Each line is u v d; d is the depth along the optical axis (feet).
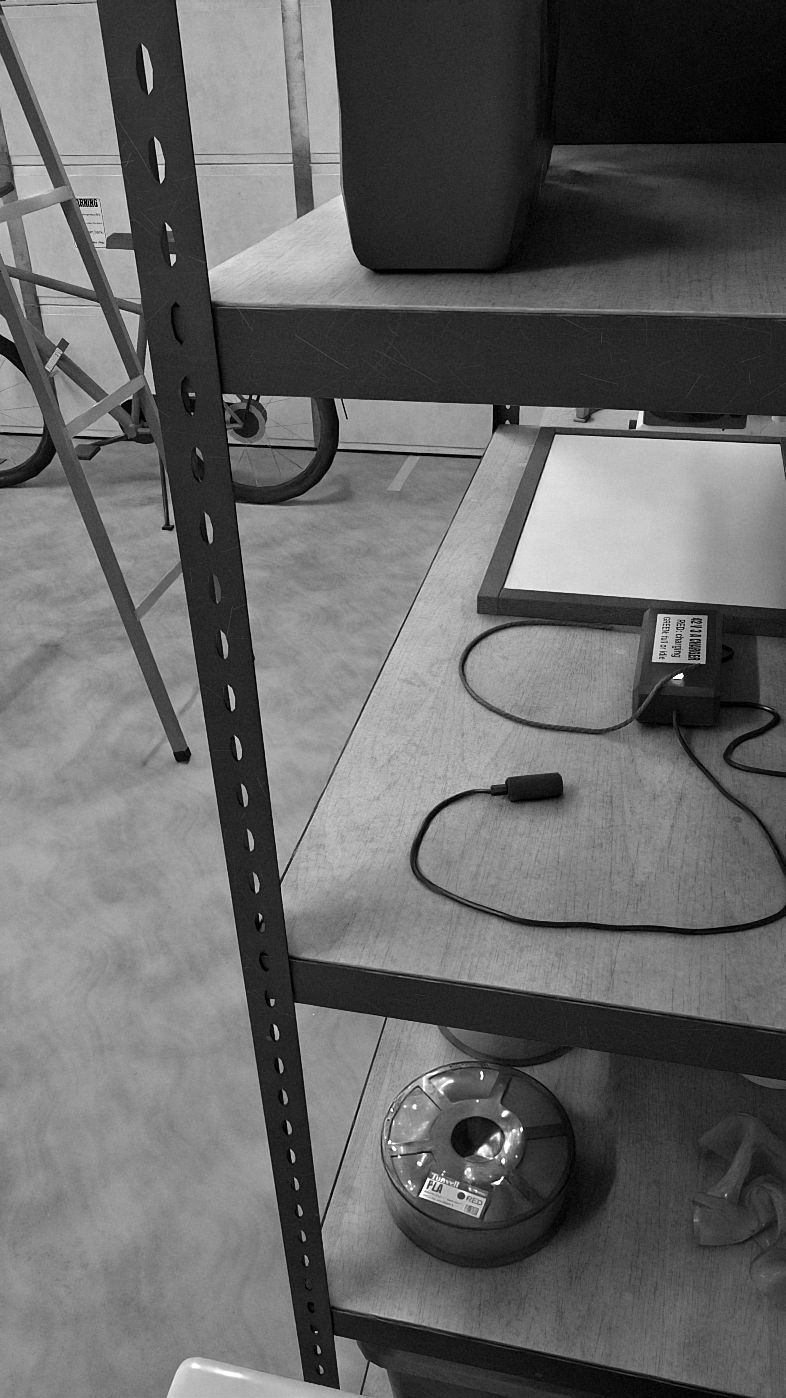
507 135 1.869
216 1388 2.466
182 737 9.264
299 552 12.784
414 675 3.815
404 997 2.695
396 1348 3.572
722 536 4.527
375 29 1.819
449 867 2.974
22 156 14.389
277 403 15.363
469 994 2.638
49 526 13.665
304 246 2.290
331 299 1.884
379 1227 3.763
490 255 1.976
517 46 1.802
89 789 9.061
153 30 1.683
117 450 15.904
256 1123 6.320
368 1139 4.053
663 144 3.523
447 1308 3.524
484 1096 3.950
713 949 2.691
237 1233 5.761
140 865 8.242
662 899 2.843
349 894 2.898
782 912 2.770
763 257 2.051
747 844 3.013
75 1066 6.702
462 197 1.932
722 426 6.883
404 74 1.846
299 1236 3.536
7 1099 6.516
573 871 2.944
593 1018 2.586
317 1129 6.273
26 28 13.546
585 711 3.591
